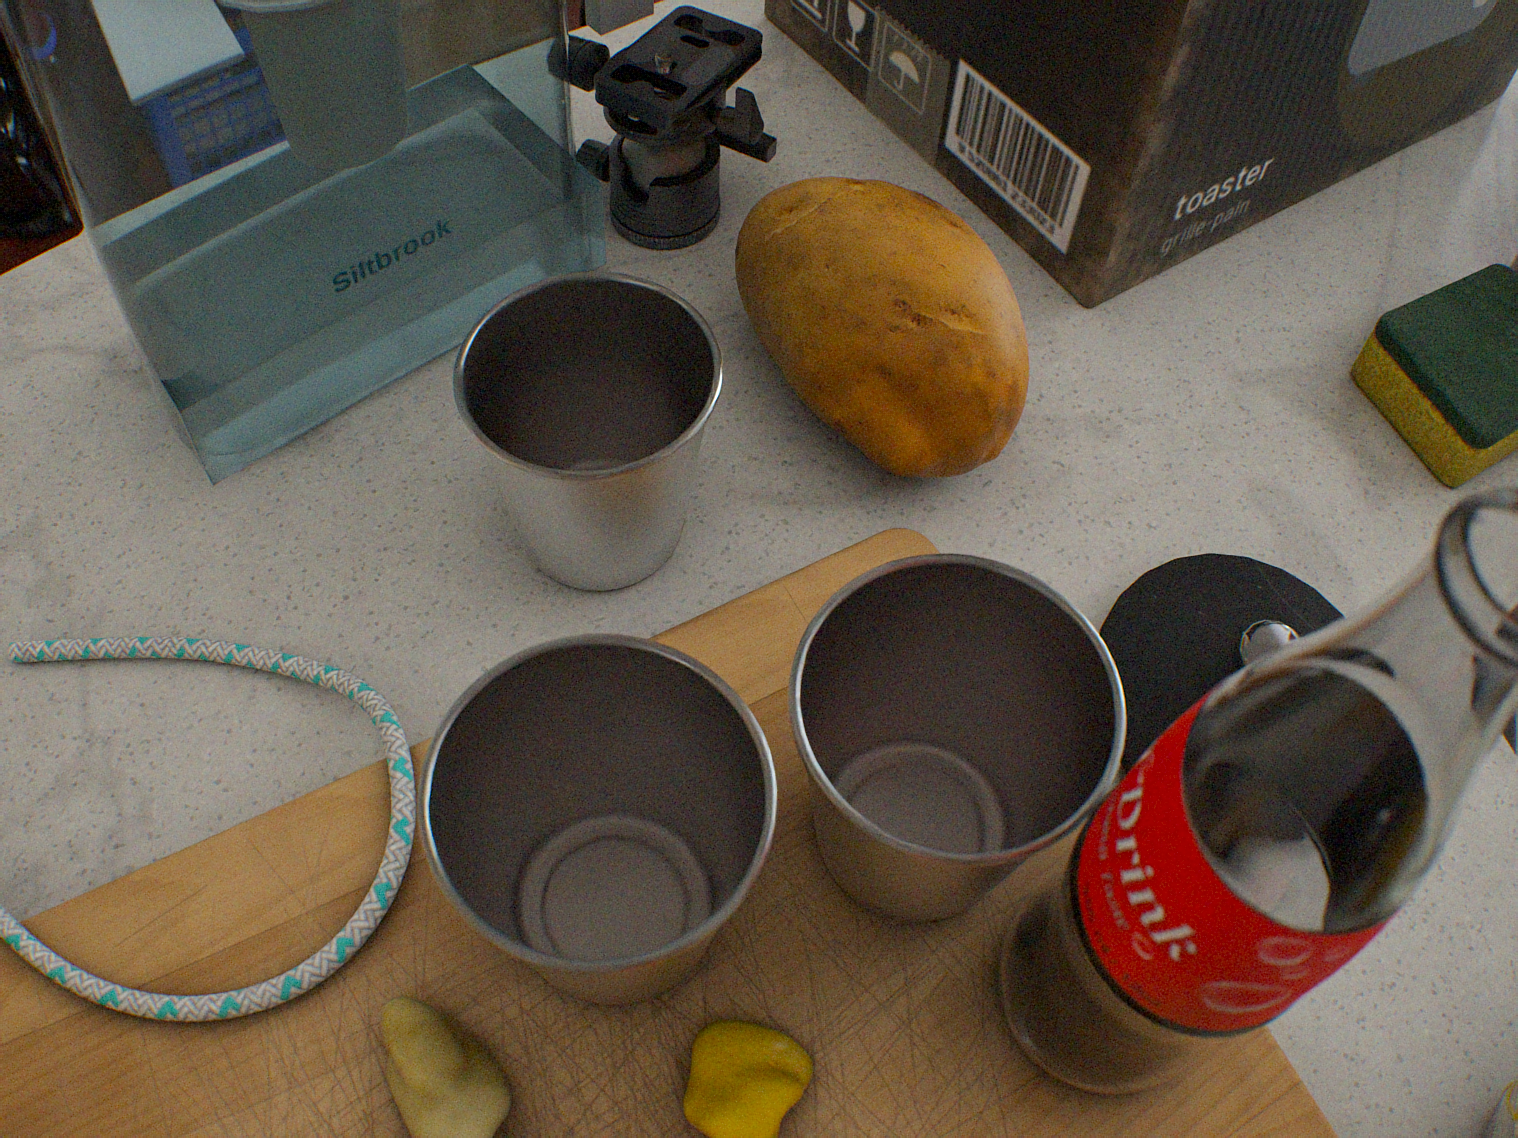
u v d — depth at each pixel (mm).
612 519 358
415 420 436
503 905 308
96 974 306
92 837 349
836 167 514
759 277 415
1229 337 473
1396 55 469
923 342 379
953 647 319
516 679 281
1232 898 192
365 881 326
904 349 382
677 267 479
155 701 375
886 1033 309
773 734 353
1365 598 410
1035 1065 305
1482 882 354
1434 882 354
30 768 359
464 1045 288
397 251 396
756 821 271
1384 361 443
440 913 322
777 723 355
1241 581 396
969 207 504
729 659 366
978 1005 314
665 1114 297
